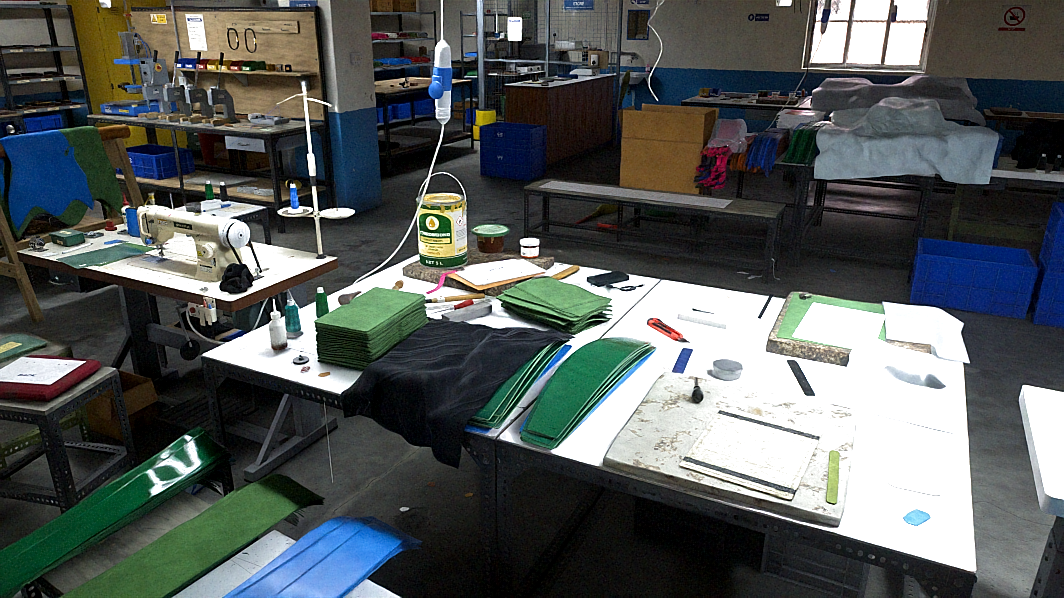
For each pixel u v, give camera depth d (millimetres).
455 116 12481
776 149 5070
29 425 3224
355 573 1617
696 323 2326
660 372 2009
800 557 2298
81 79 7811
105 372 2628
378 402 1836
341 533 1748
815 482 1505
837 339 2108
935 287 4502
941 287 4487
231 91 6608
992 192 7445
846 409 1782
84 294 4719
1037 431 1728
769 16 10233
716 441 1640
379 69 10904
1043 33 8929
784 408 1786
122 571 1634
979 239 5898
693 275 5079
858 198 7195
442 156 9256
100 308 4497
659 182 5474
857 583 2240
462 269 2701
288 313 2200
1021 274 4283
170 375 3578
